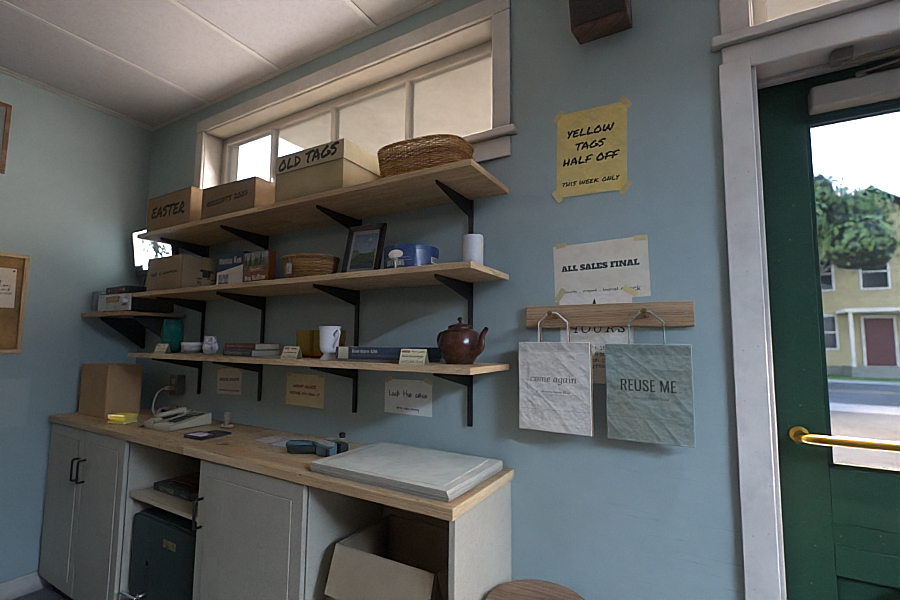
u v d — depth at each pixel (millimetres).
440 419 1582
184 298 2255
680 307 1205
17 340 2233
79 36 1967
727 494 1133
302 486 1352
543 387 1337
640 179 1305
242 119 2366
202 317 2364
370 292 1799
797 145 1242
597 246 1351
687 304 1197
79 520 2068
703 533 1152
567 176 1416
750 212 1147
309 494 1364
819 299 1195
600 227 1352
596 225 1359
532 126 1496
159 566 1765
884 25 1044
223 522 1524
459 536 1118
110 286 2611
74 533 2083
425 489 1151
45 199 2366
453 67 1826
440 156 1401
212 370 2302
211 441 1763
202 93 2412
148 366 2630
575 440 1337
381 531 1541
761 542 1078
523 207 1487
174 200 2094
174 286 2053
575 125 1417
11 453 2212
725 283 1174
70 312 2441
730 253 1162
